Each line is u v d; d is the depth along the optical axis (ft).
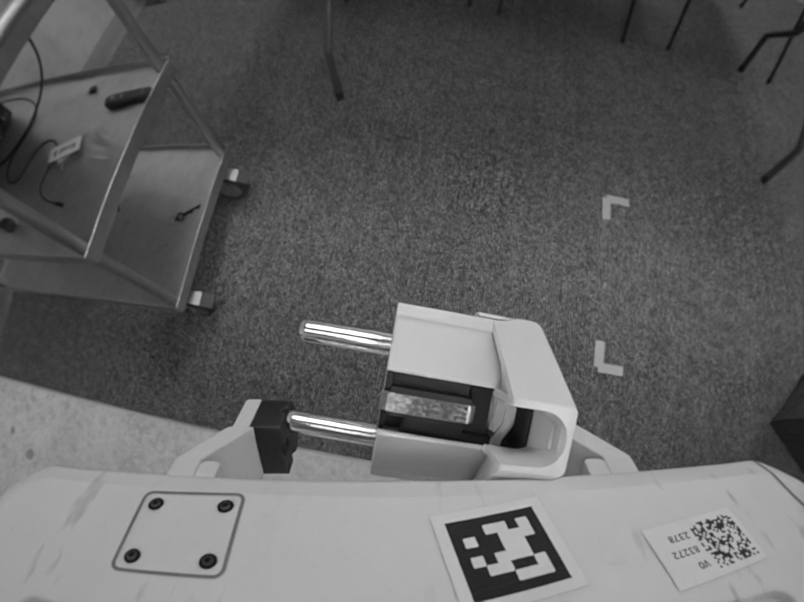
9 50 1.263
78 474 0.298
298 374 3.774
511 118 4.040
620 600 0.216
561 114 4.025
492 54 4.180
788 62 4.073
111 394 3.848
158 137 4.257
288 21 4.418
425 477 0.406
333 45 4.305
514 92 4.088
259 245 3.969
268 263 3.937
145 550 0.242
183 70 4.401
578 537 0.258
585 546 0.251
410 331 0.383
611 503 0.281
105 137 2.361
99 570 0.225
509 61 4.156
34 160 2.394
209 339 3.865
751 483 0.285
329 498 0.290
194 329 3.887
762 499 0.269
